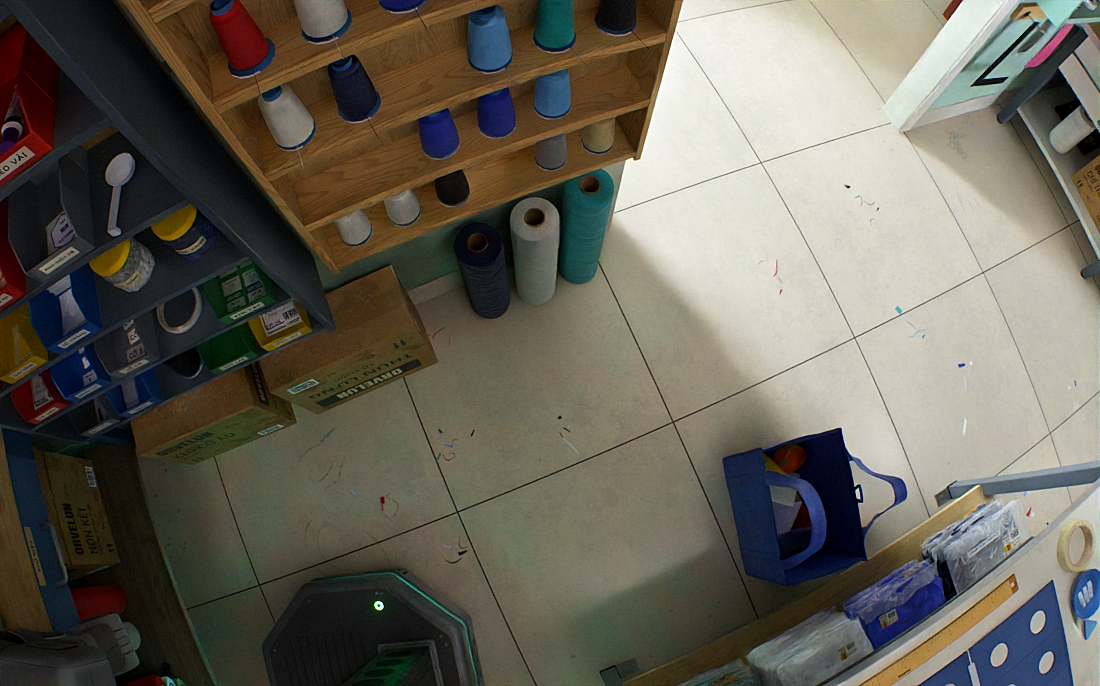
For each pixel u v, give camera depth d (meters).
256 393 1.478
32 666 0.355
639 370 1.777
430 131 0.951
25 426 0.956
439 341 1.782
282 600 1.614
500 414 1.743
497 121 0.991
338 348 1.414
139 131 0.526
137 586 1.439
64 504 1.290
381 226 1.191
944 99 1.818
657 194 1.892
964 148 1.984
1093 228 1.778
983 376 1.797
